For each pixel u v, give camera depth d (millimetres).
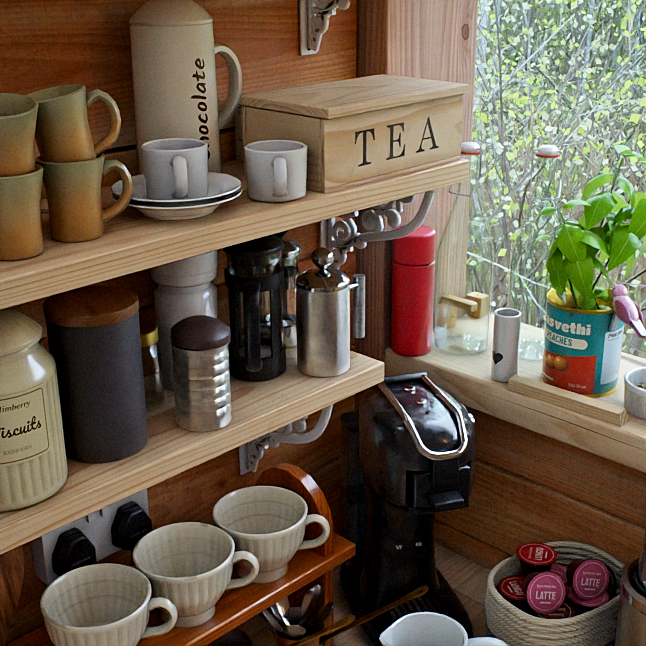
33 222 871
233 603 1222
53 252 896
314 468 1525
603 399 1321
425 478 1239
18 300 843
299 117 1084
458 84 1207
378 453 1275
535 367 1420
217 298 1298
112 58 1101
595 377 1315
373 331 1489
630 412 1278
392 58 1346
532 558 1336
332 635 1298
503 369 1365
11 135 825
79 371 998
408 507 1261
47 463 959
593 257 1295
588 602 1300
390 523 1387
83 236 921
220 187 1034
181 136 1075
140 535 1227
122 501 1224
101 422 1019
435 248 1519
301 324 1216
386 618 1411
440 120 1199
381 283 1452
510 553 1526
